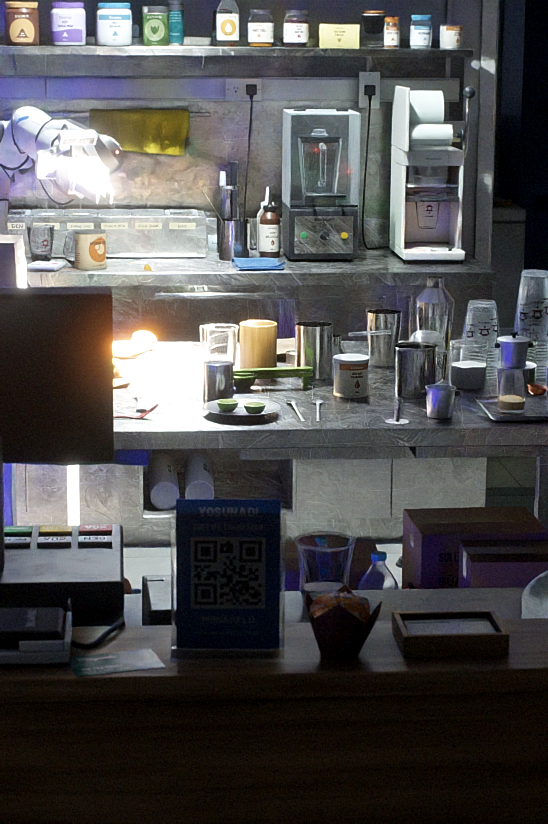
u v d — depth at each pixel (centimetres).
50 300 206.5
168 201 624.1
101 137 452.4
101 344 209.6
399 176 596.6
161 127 612.9
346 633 174.1
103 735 172.9
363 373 392.4
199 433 360.8
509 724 176.1
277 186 626.1
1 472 210.9
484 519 445.0
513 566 388.6
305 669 173.2
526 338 374.6
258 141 622.3
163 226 595.8
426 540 432.2
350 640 174.6
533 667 174.2
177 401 387.1
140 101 616.1
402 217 593.5
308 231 589.7
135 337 447.5
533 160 839.4
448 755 176.3
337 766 175.6
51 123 467.0
